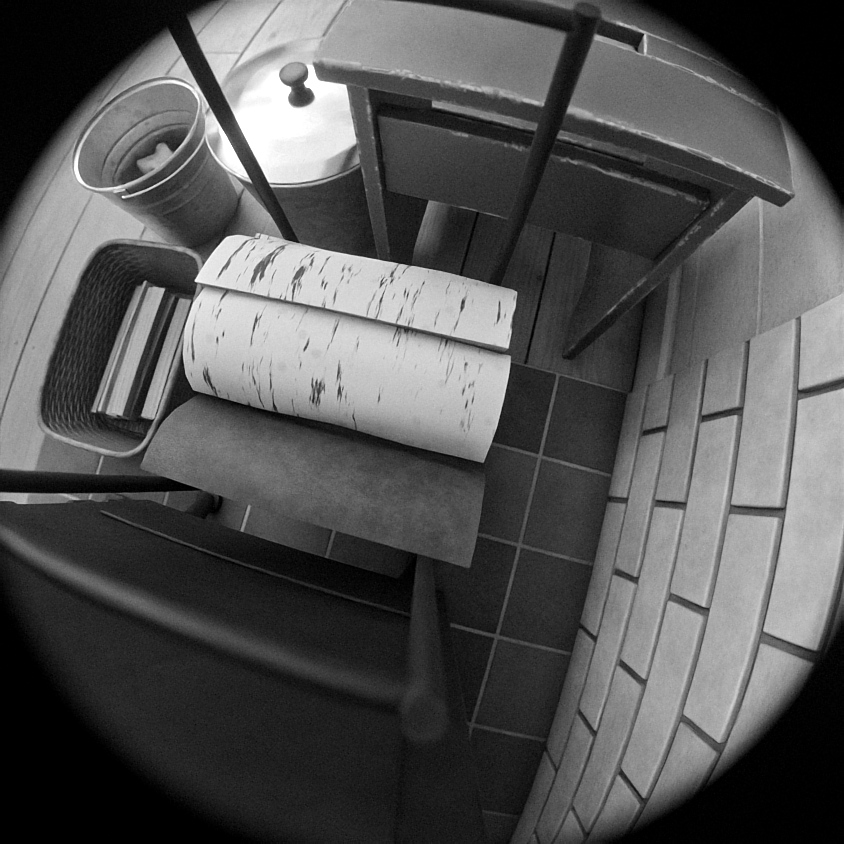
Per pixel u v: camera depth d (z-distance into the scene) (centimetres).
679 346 59.8
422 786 15.9
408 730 10.9
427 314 36.2
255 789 12.6
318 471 34.6
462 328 36.0
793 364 33.4
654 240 38.2
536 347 71.1
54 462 66.9
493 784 58.8
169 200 59.5
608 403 69.0
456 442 37.4
